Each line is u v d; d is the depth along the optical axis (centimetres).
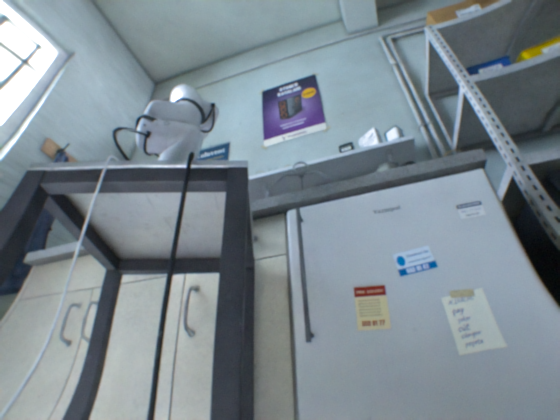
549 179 91.3
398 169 87.3
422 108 172.4
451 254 68.7
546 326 56.0
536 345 55.0
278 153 195.0
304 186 169.8
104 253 75.7
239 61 270.9
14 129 162.9
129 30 253.0
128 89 257.2
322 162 154.2
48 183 51.8
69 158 184.2
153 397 32.2
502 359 55.2
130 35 256.8
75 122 195.8
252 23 256.3
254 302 84.2
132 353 87.4
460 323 60.7
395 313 66.1
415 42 211.3
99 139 215.0
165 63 282.1
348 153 150.7
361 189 89.1
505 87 123.3
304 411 61.4
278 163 190.4
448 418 53.3
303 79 227.0
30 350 99.9
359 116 189.7
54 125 179.4
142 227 71.3
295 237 83.9
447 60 129.0
